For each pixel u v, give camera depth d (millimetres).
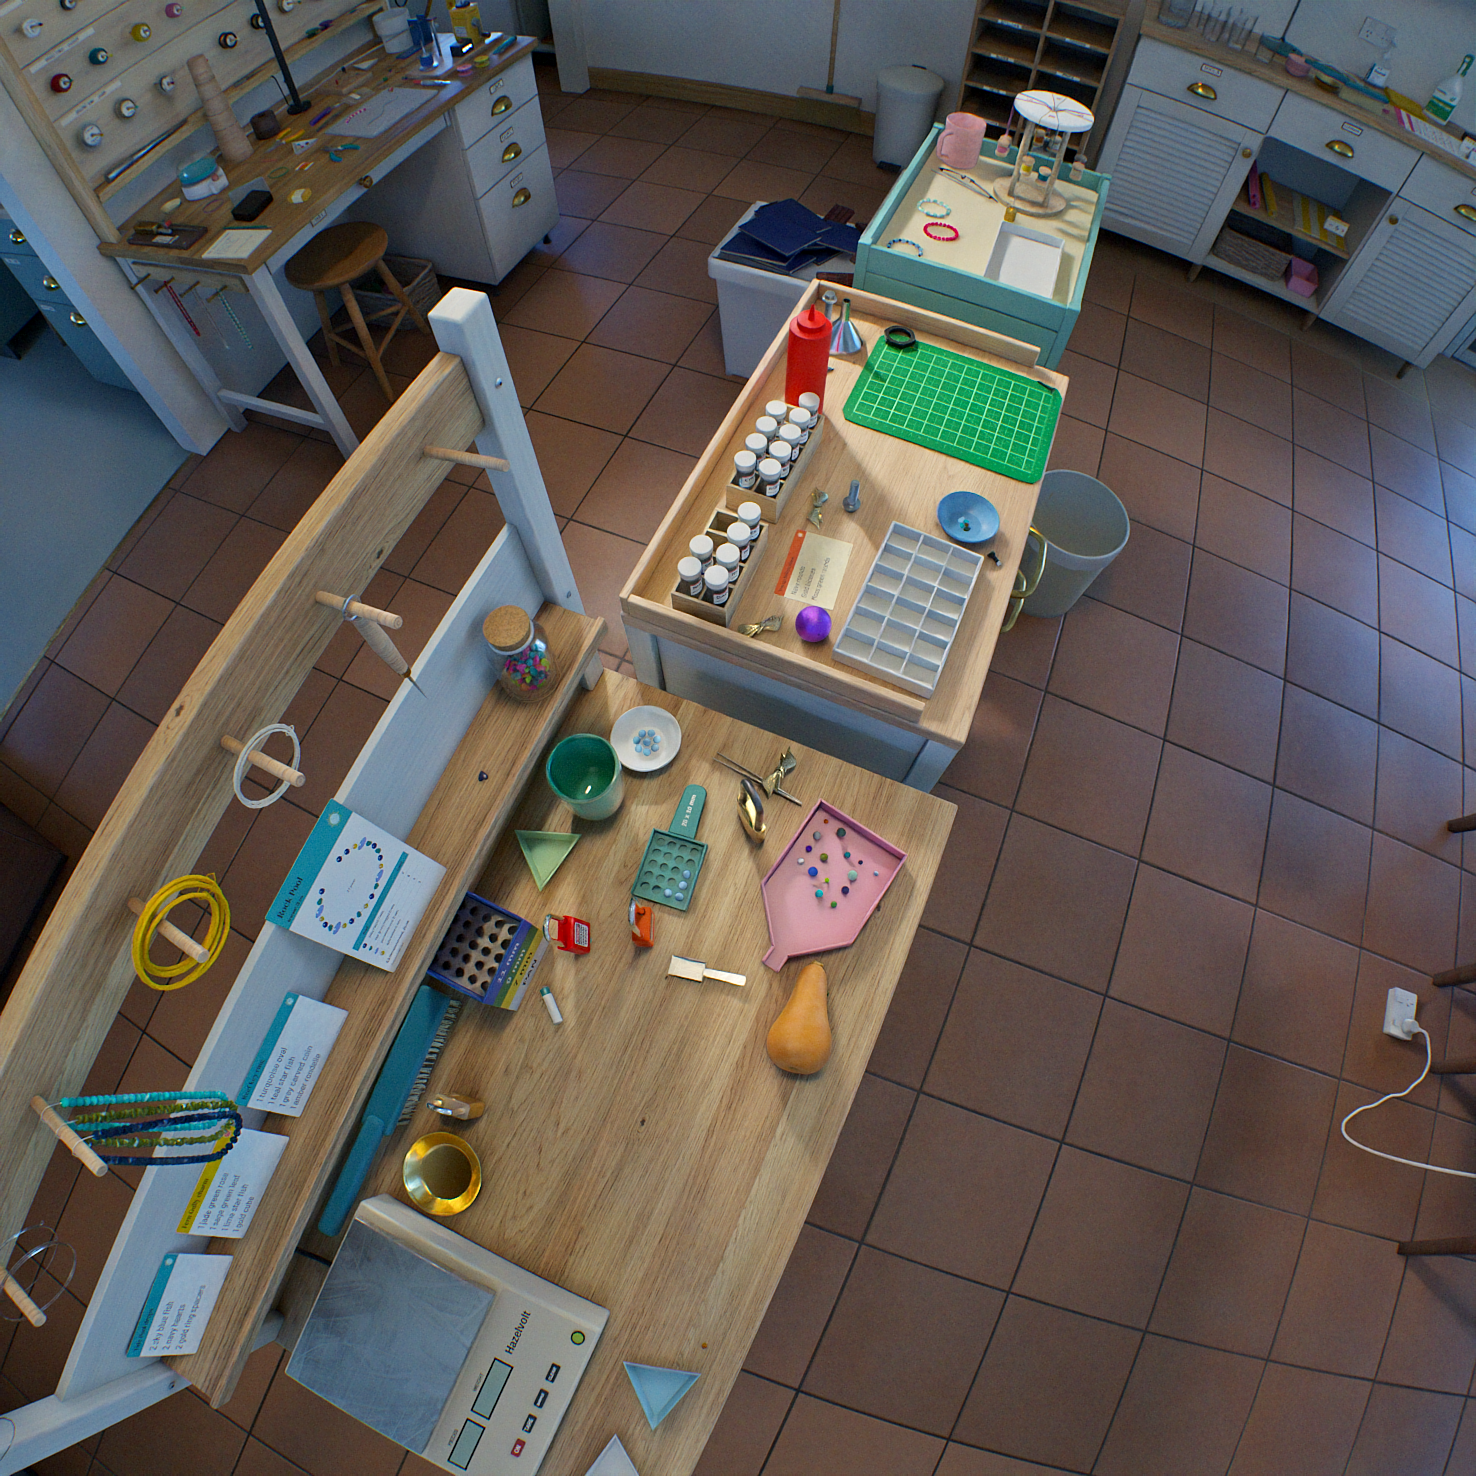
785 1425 1249
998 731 1836
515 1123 778
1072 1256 1377
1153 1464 1185
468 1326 623
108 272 1596
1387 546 2110
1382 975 1591
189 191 1541
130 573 2009
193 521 2081
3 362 2467
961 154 1356
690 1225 740
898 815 920
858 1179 1449
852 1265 1382
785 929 864
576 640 775
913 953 1632
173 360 1922
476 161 1978
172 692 1854
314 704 1844
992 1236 1399
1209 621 1972
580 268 2514
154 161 1489
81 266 1515
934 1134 1484
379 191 2141
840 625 945
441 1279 639
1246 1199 1407
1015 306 1192
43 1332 1207
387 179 2087
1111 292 2533
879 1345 1315
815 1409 1262
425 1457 577
